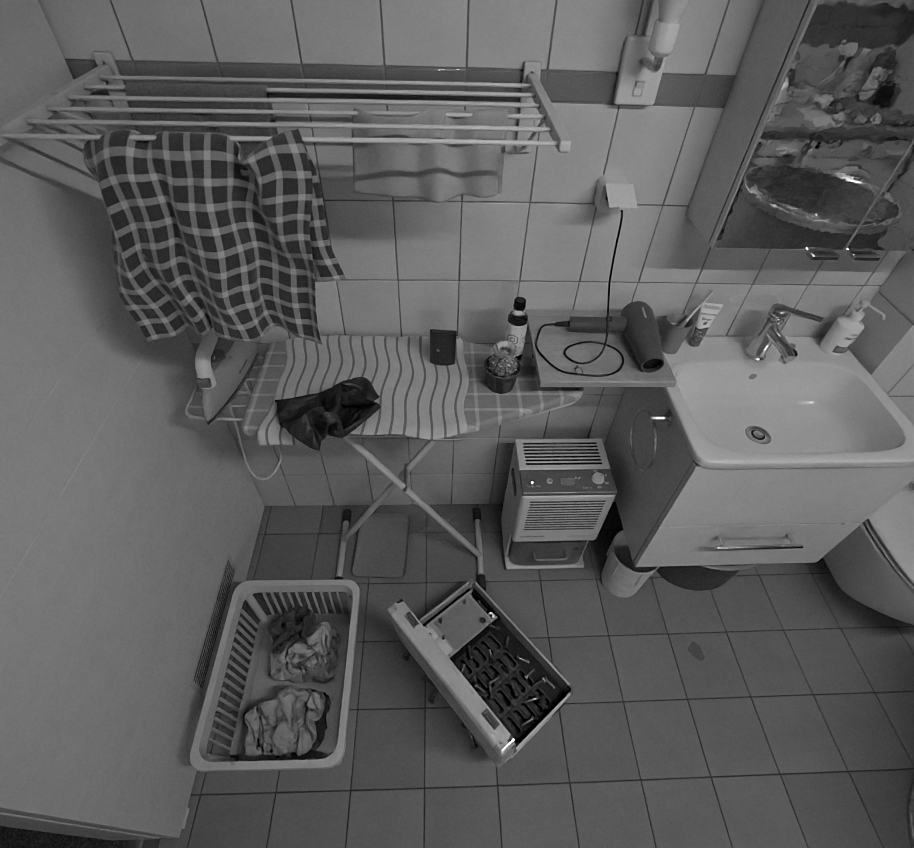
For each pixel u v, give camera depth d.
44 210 0.863
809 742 1.494
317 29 0.898
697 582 1.756
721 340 1.422
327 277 0.866
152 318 0.884
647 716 1.532
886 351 1.319
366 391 1.157
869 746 1.491
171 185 0.726
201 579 1.442
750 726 1.519
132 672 1.107
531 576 1.834
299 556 1.862
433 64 0.943
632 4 0.886
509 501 1.726
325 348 1.334
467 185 0.868
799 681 1.609
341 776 1.408
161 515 1.234
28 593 0.825
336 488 1.928
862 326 1.326
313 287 0.863
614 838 1.331
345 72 0.948
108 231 1.034
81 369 0.954
